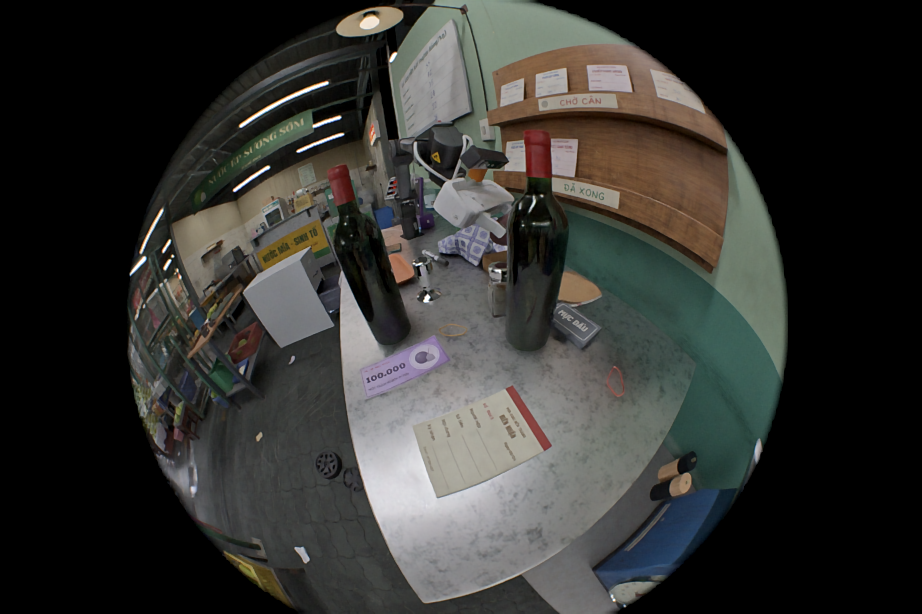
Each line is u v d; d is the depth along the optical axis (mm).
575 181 317
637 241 292
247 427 921
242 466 651
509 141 444
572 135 277
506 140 450
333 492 701
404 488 183
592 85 130
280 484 658
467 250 542
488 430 227
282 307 1407
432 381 296
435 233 813
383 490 180
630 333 305
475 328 368
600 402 228
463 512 158
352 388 296
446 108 555
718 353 155
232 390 944
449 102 515
